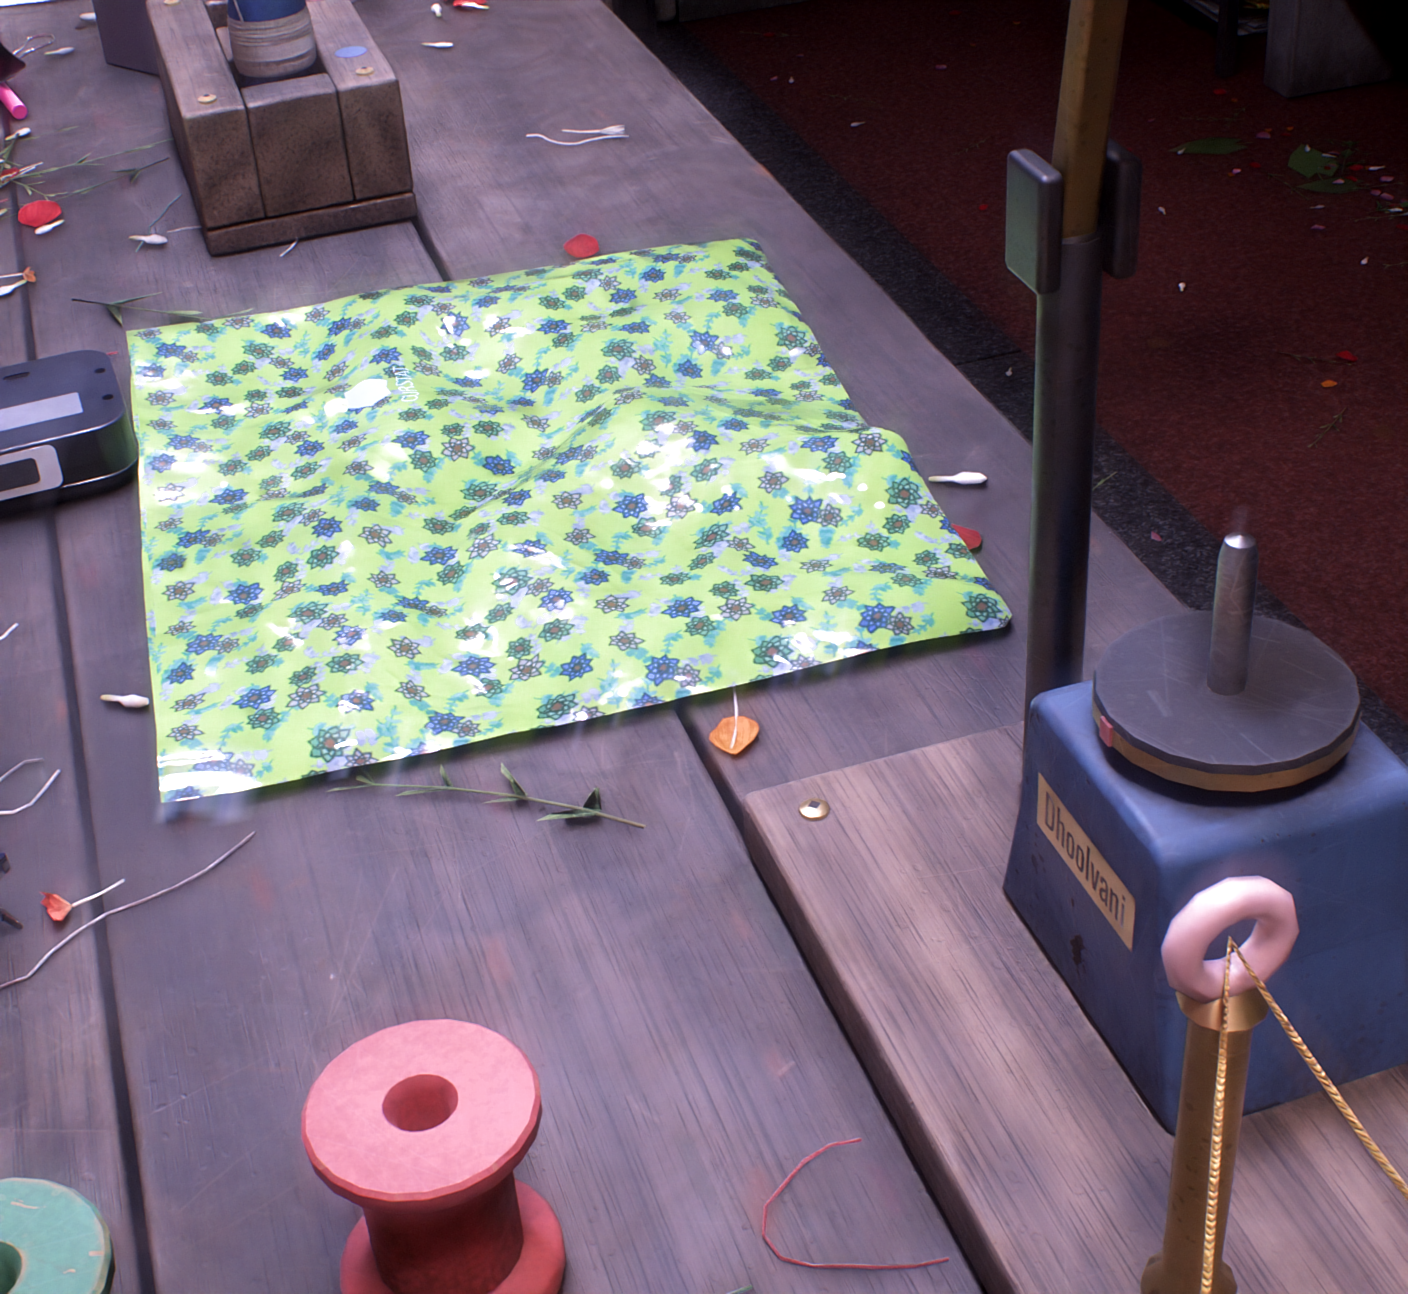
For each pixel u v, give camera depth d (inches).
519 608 24.39
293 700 22.89
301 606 24.49
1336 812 15.92
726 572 24.52
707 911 20.29
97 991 19.87
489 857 21.15
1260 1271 15.49
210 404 29.29
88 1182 17.86
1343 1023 16.77
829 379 28.83
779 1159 17.65
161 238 34.44
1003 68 120.35
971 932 18.74
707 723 22.78
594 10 43.45
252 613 24.73
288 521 26.19
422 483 26.95
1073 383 17.77
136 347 30.16
